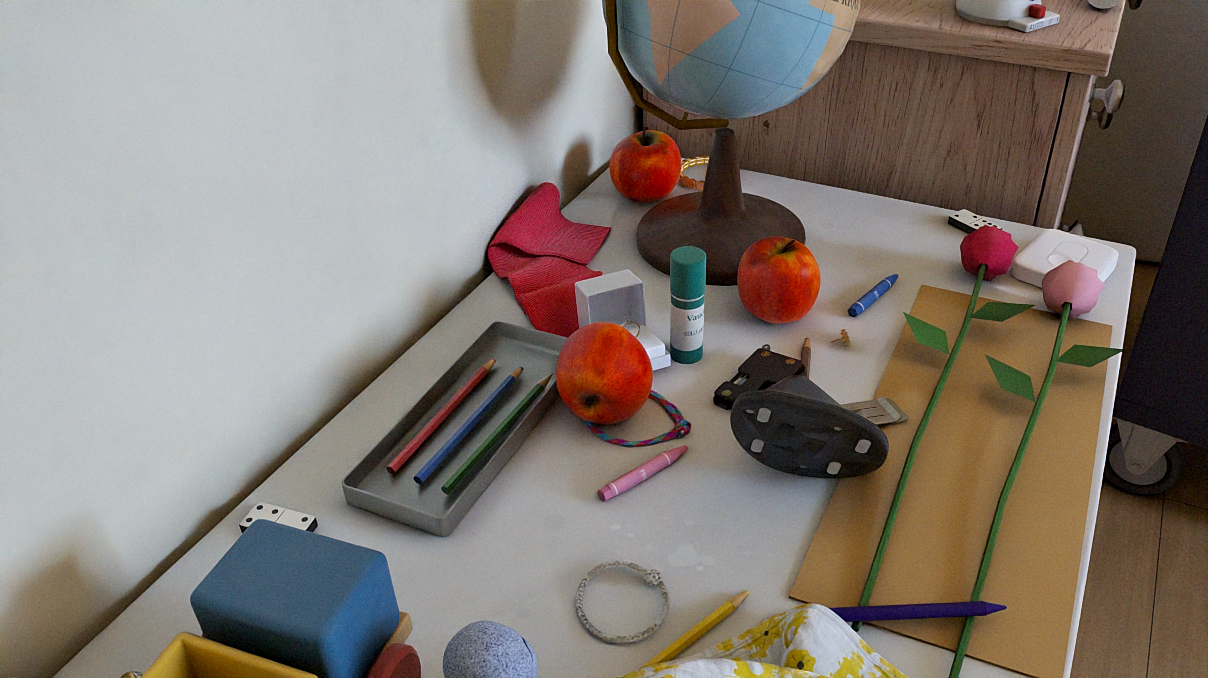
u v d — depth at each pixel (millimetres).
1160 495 1541
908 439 681
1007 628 552
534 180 926
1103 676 1282
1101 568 1428
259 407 667
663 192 953
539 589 588
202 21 546
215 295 606
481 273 882
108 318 539
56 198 493
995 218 962
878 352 765
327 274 696
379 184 723
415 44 720
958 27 881
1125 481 1544
